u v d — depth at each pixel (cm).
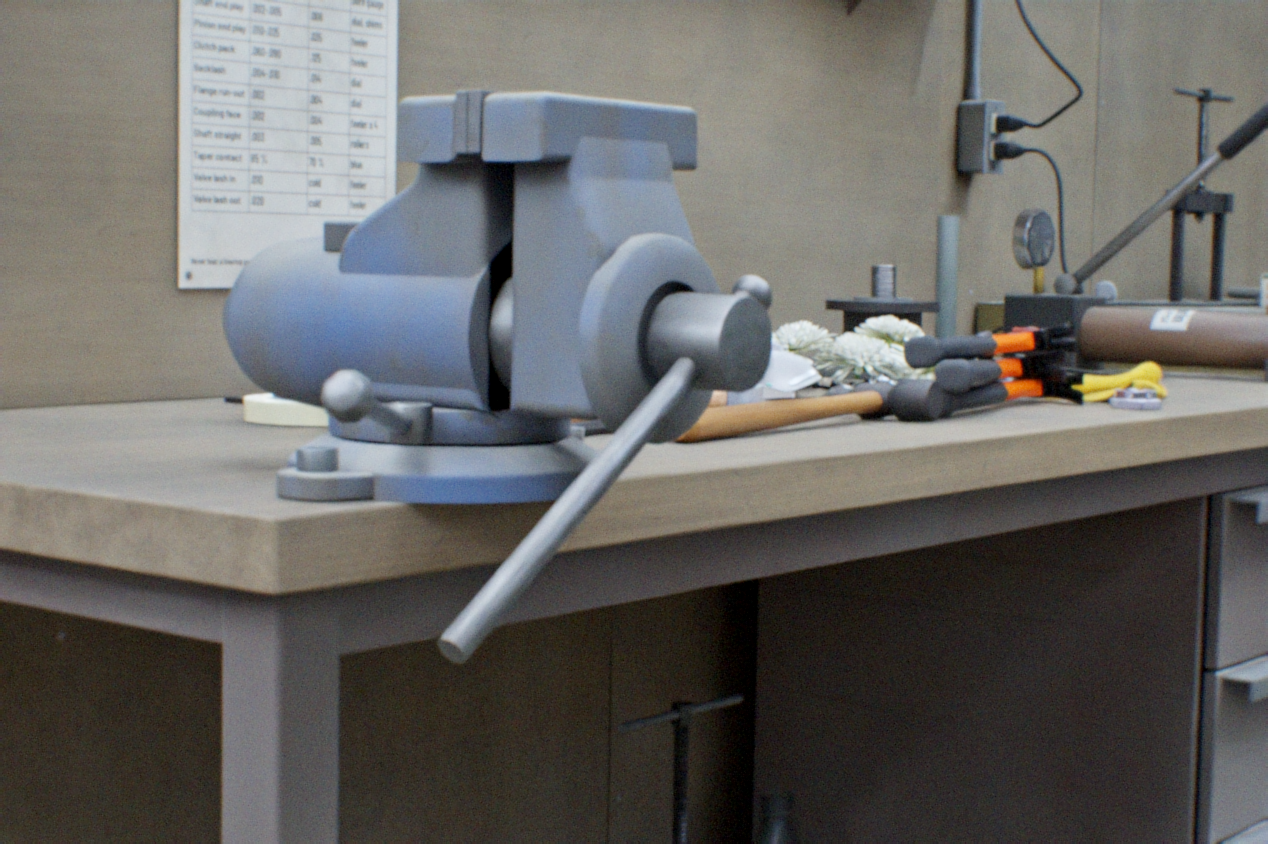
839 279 287.2
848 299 265.3
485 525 130.8
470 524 129.7
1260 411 223.6
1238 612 232.8
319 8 210.8
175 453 151.0
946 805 249.5
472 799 240.1
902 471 168.5
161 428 170.6
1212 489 225.2
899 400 190.7
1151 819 233.6
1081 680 237.9
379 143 218.4
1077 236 344.9
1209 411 214.0
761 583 264.3
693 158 130.4
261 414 175.8
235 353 140.1
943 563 248.1
